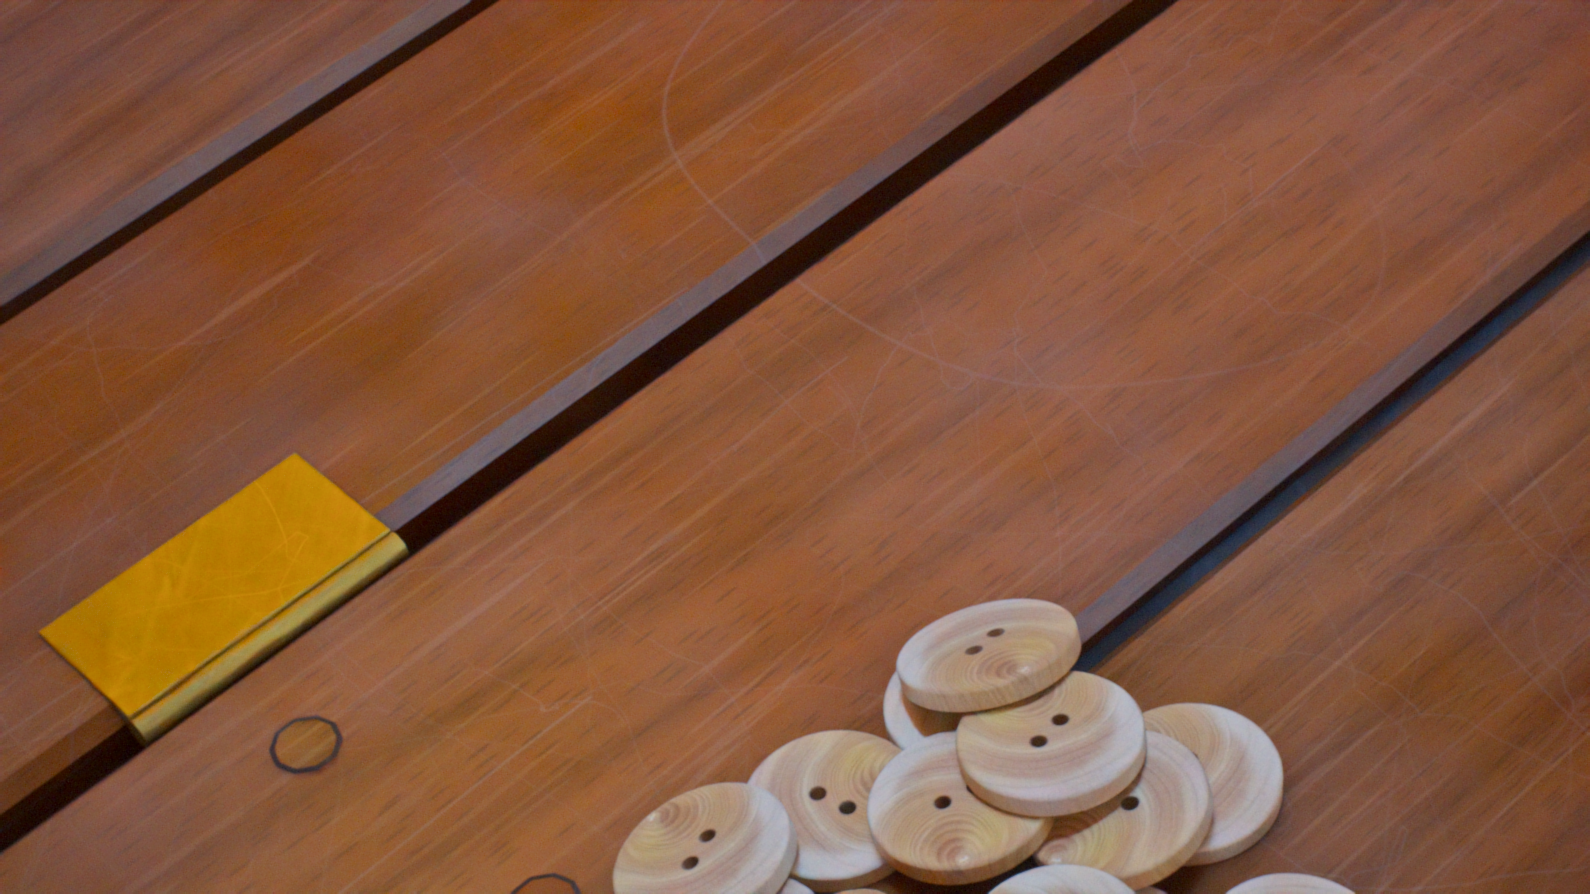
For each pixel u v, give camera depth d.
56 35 0.741
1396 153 0.667
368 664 0.611
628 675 0.602
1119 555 0.607
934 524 0.617
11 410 0.665
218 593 0.625
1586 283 0.638
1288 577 0.599
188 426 0.656
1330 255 0.651
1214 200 0.665
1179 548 0.609
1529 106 0.672
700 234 0.675
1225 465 0.619
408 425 0.650
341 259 0.683
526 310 0.667
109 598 0.628
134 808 0.595
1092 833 0.556
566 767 0.590
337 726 0.601
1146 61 0.694
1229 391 0.631
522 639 0.610
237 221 0.694
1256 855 0.561
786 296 0.661
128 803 0.596
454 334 0.665
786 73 0.704
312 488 0.640
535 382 0.653
